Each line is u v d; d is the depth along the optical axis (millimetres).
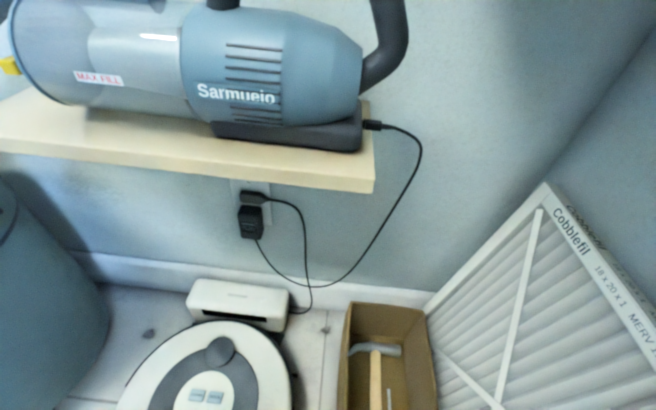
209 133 295
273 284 699
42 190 560
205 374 551
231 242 621
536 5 301
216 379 547
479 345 490
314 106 246
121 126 291
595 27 310
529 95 363
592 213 355
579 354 322
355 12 319
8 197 411
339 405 575
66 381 511
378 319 660
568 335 342
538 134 397
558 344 349
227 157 267
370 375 646
